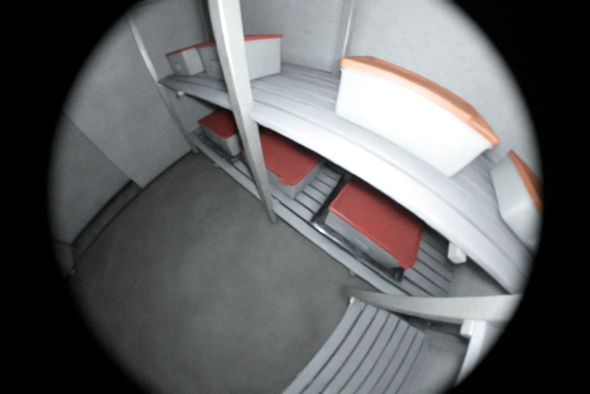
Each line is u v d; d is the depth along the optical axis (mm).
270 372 367
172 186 816
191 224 690
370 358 293
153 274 527
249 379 343
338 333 346
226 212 739
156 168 815
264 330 463
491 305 66
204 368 343
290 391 243
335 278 586
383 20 220
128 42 292
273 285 565
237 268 594
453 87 225
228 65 156
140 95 500
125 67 355
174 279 533
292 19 340
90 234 548
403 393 202
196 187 817
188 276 551
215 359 374
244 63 166
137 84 454
